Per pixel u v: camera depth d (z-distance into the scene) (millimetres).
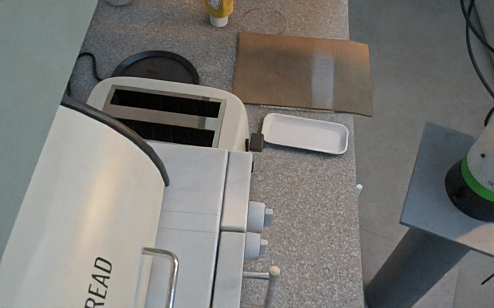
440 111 2210
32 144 269
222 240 552
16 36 241
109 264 435
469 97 2262
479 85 2306
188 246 545
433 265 1271
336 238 852
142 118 741
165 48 1092
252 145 755
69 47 309
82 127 464
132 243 473
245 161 613
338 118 1000
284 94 1021
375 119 2172
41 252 392
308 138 965
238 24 1144
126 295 452
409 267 1347
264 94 1019
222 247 548
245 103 1009
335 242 848
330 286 804
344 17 1170
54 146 439
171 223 559
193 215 566
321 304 787
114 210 458
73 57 317
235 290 521
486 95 2273
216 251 547
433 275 1321
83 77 1036
